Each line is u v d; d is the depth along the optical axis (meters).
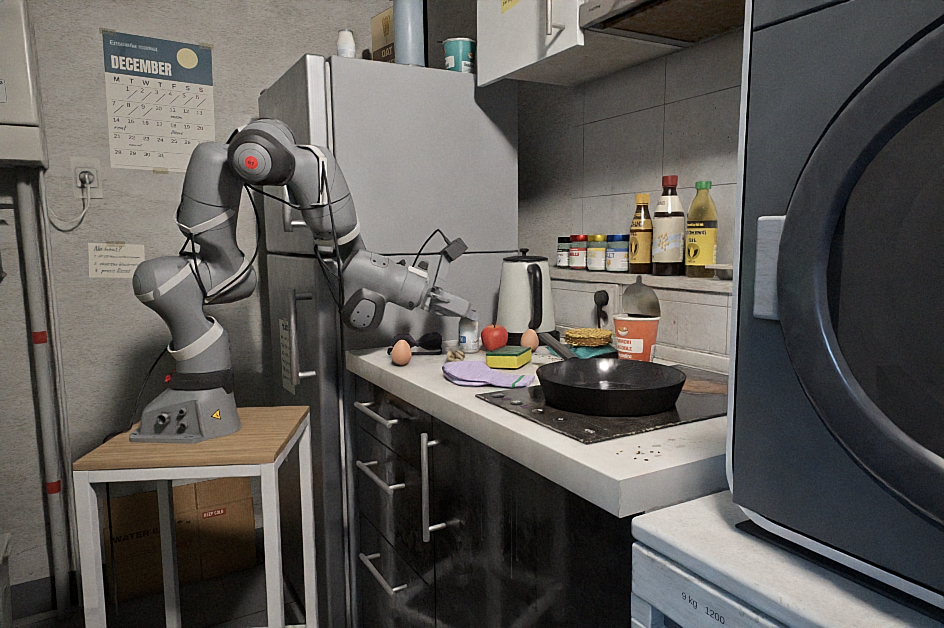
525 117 2.045
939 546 0.480
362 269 1.373
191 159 1.262
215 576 2.204
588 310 1.646
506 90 1.787
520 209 2.107
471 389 1.163
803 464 0.568
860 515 0.528
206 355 1.367
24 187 1.814
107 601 2.074
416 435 1.276
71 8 1.896
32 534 1.987
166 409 1.367
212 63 2.090
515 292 1.611
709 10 1.230
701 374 1.242
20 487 1.958
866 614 0.507
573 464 0.800
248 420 1.508
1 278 1.881
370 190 1.625
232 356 2.214
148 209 2.044
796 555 0.595
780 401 0.582
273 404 2.300
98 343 2.016
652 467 0.766
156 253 2.067
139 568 2.099
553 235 1.961
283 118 1.729
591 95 1.757
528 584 0.951
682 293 1.371
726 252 1.410
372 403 1.465
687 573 0.618
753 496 0.615
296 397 1.835
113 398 2.052
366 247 1.635
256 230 2.209
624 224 1.680
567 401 0.981
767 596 0.541
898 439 0.470
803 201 0.519
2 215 1.867
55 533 1.941
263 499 1.273
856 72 0.506
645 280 1.454
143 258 2.050
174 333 1.358
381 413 1.441
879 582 0.543
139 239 2.040
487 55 1.617
